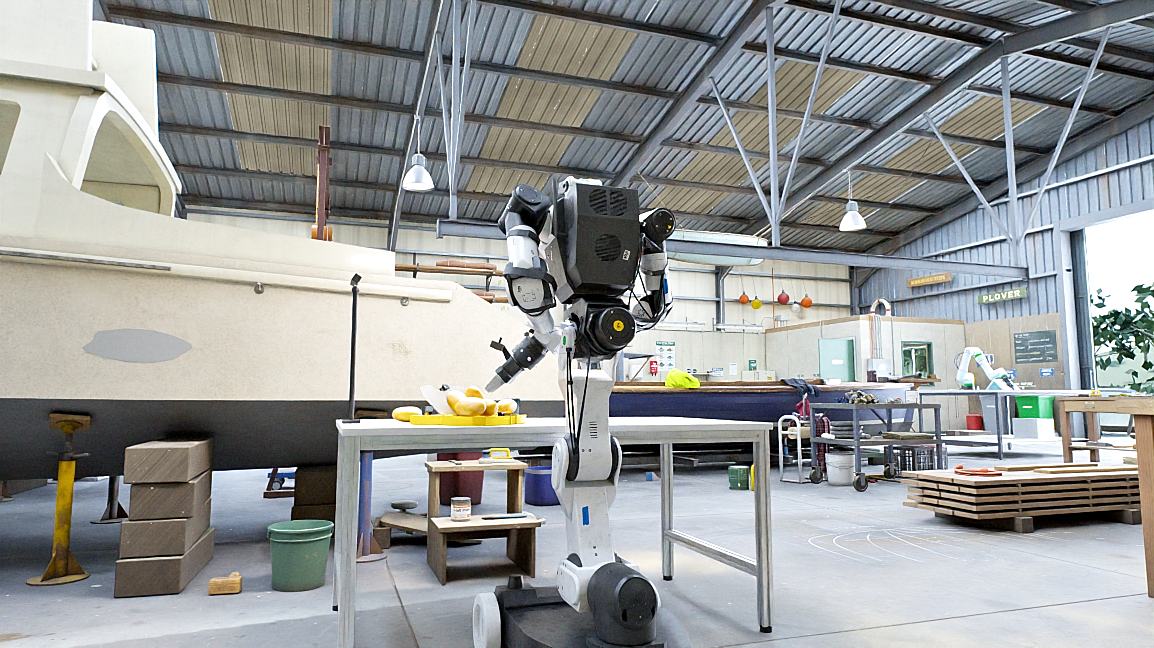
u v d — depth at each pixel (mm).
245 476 7295
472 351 3742
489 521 3230
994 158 14474
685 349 17283
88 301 3093
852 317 15068
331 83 10835
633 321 2009
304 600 2859
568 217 2132
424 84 10315
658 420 2809
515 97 11488
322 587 3054
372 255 3625
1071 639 2411
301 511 4076
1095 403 8592
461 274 15614
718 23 10057
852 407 6271
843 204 15801
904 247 17802
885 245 18196
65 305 3064
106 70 4817
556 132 12256
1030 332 14262
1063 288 13653
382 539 3827
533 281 2017
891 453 7048
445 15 8986
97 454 3708
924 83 11514
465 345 3728
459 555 3675
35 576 3233
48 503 5435
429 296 3630
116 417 3332
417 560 3561
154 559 2928
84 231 3129
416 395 3626
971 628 2525
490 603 2174
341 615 2030
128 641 2377
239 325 3316
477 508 5225
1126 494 4666
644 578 1837
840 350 14892
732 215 16377
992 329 15082
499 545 3924
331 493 4154
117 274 3123
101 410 3245
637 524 4578
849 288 19309
